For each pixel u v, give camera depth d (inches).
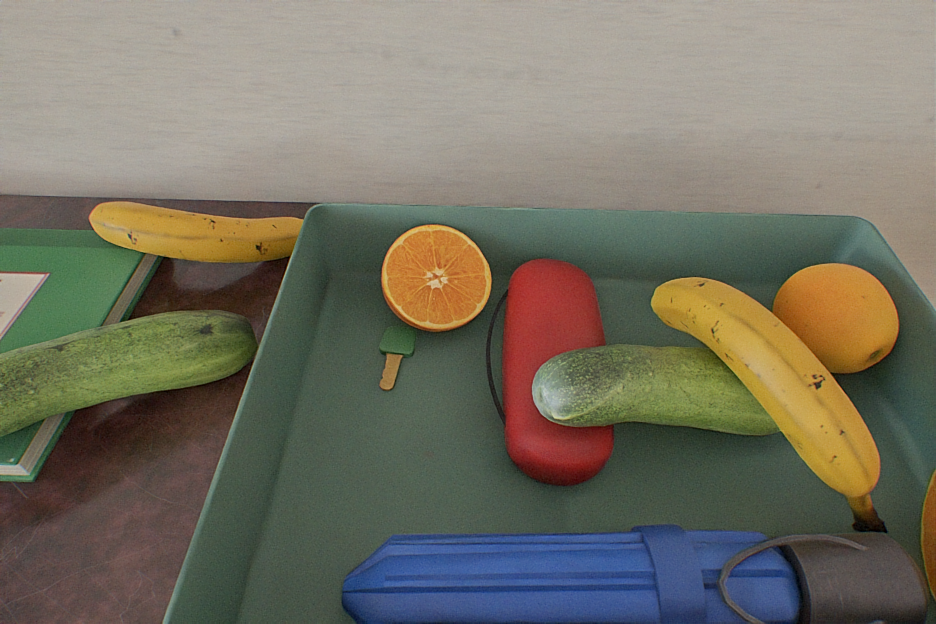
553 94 17.78
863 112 17.97
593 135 18.71
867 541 10.23
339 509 12.34
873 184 19.77
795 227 15.79
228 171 19.94
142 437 13.63
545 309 14.22
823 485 12.88
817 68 17.06
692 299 12.79
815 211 20.59
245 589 11.06
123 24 16.59
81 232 17.42
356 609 9.85
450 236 15.72
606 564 9.73
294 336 14.02
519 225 15.93
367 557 11.67
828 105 17.84
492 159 19.40
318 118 18.49
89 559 11.72
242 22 16.48
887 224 20.92
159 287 17.02
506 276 17.07
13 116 18.67
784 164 19.30
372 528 12.07
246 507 11.24
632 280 17.06
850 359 13.61
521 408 12.38
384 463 13.09
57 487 12.75
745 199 20.30
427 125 18.58
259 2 16.10
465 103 18.04
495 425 13.81
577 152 19.15
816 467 11.03
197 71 17.51
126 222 15.72
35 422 12.59
